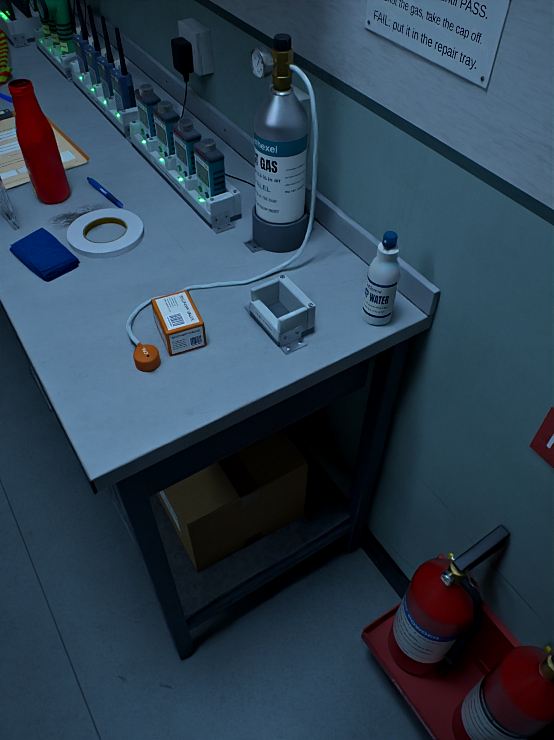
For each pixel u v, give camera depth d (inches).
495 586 46.47
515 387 35.61
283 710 55.39
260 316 37.34
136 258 42.69
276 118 36.48
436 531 50.95
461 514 46.45
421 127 33.61
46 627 60.14
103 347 36.87
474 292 35.32
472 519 45.41
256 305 37.52
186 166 46.08
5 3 65.95
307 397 41.90
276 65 34.96
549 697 37.00
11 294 40.04
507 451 38.64
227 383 35.02
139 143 51.14
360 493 55.54
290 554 57.64
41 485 70.88
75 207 46.86
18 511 68.61
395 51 32.97
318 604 61.86
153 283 40.90
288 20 39.96
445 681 52.19
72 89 60.75
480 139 30.47
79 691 56.31
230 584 55.29
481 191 31.78
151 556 41.07
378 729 54.43
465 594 42.69
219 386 34.87
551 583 40.29
